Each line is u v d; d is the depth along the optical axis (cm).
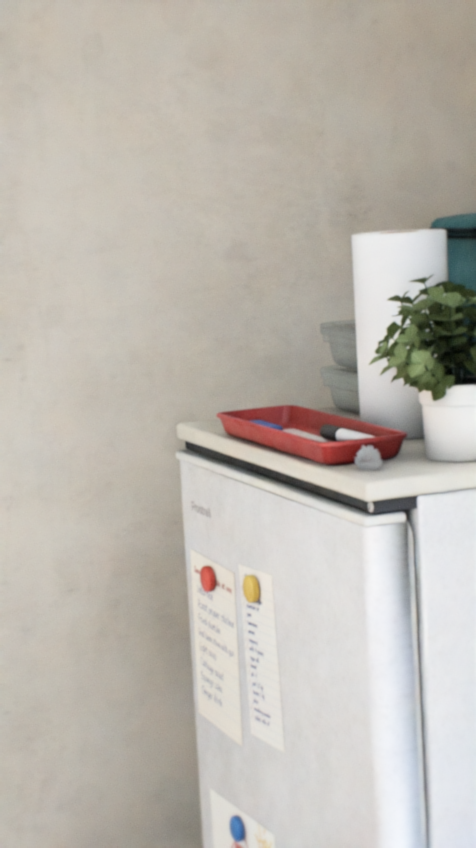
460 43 265.3
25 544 249.1
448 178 266.9
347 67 259.2
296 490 195.3
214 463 216.8
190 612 230.1
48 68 243.4
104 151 247.4
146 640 257.0
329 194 260.2
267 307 258.5
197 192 252.9
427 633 182.0
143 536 255.2
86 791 256.1
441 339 189.0
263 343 258.8
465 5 265.0
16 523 248.3
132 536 254.6
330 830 194.3
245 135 254.6
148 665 257.5
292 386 261.2
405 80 262.7
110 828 258.0
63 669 252.9
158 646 257.8
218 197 254.1
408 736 182.4
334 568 186.3
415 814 183.6
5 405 246.0
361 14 259.1
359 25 259.2
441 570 181.8
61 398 248.8
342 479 182.8
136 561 255.2
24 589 249.7
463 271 224.1
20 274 244.9
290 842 205.4
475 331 182.6
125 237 249.7
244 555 209.7
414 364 180.6
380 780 182.3
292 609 197.8
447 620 182.7
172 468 255.8
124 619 255.5
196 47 250.6
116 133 247.7
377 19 260.1
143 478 254.3
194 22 250.2
